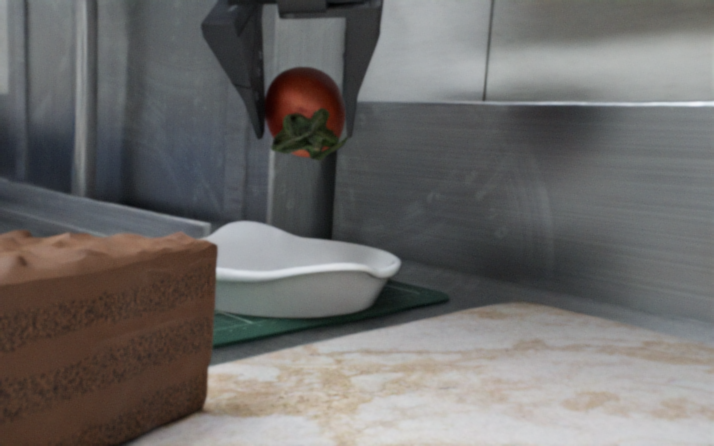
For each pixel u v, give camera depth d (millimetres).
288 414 276
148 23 831
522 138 583
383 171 689
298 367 332
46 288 204
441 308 478
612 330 448
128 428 241
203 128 765
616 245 533
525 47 604
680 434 288
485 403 302
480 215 613
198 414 272
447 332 413
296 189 716
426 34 676
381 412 284
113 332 229
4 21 1334
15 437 203
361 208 711
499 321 449
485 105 607
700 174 493
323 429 264
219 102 744
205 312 268
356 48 429
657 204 512
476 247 617
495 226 603
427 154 651
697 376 366
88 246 227
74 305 214
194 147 778
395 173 678
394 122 677
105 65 902
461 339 400
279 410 280
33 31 1032
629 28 545
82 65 852
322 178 741
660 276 512
